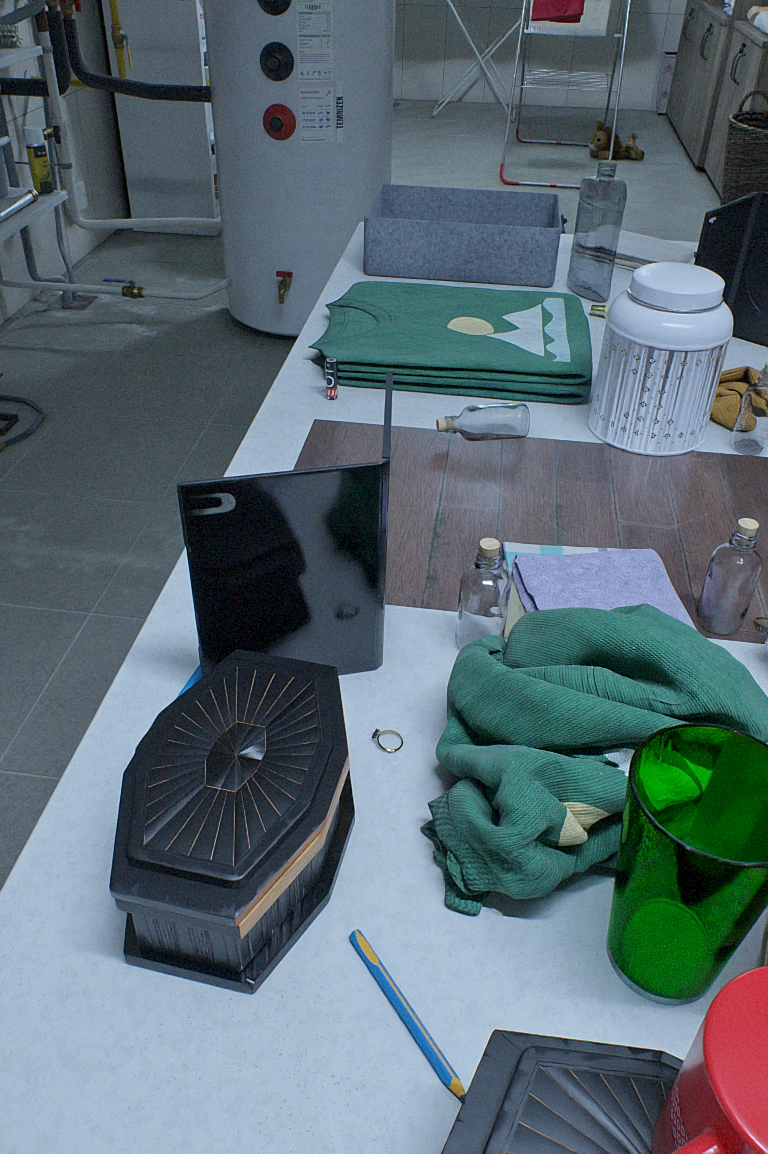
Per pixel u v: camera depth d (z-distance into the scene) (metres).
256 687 0.594
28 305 3.458
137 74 3.796
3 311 3.312
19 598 2.061
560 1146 0.381
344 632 0.694
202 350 3.156
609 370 0.992
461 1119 0.396
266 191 2.889
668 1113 0.359
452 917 0.555
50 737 1.731
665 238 4.249
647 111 6.634
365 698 0.702
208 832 0.504
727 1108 0.306
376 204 1.498
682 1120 0.340
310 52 2.643
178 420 2.749
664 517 0.909
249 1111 0.466
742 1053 0.320
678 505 0.927
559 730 0.566
